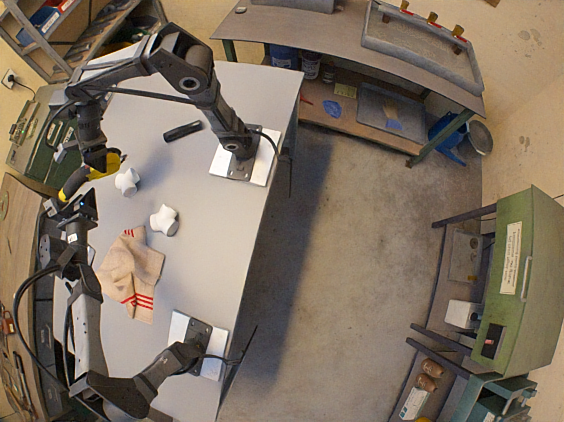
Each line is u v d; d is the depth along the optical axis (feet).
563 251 1.892
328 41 2.769
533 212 1.997
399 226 4.964
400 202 5.070
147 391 0.956
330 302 4.629
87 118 1.184
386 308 4.615
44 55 2.090
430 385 3.175
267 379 4.255
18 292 0.533
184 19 4.241
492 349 1.961
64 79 2.494
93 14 2.759
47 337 2.028
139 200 2.313
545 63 2.159
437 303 4.012
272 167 2.415
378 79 4.970
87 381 0.620
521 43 2.222
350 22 2.893
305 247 4.835
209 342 2.006
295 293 4.651
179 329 2.017
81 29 2.697
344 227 4.932
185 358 1.572
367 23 2.613
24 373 1.344
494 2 1.837
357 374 4.308
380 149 5.304
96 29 2.744
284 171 5.131
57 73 2.525
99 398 0.722
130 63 0.873
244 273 2.207
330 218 4.961
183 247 2.235
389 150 5.309
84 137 1.261
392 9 2.606
